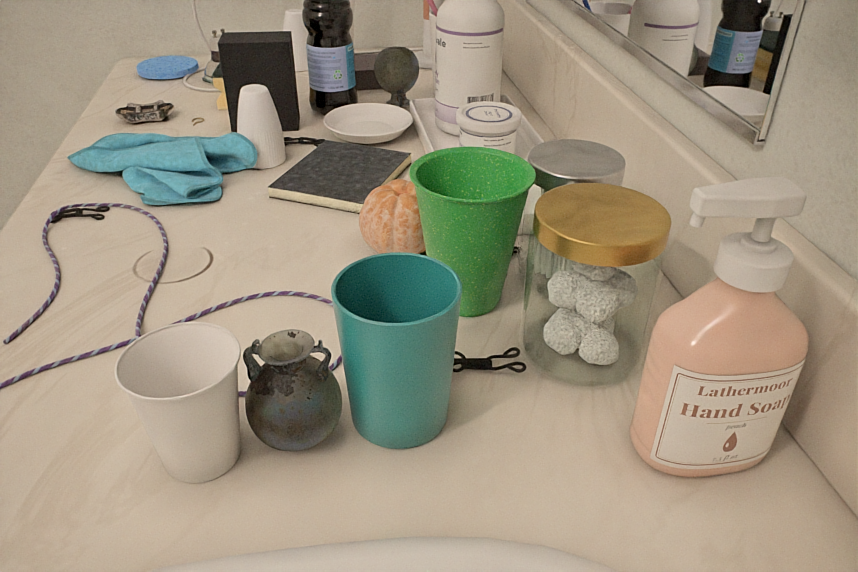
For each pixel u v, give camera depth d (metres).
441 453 0.407
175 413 0.348
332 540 0.358
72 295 0.535
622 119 0.614
